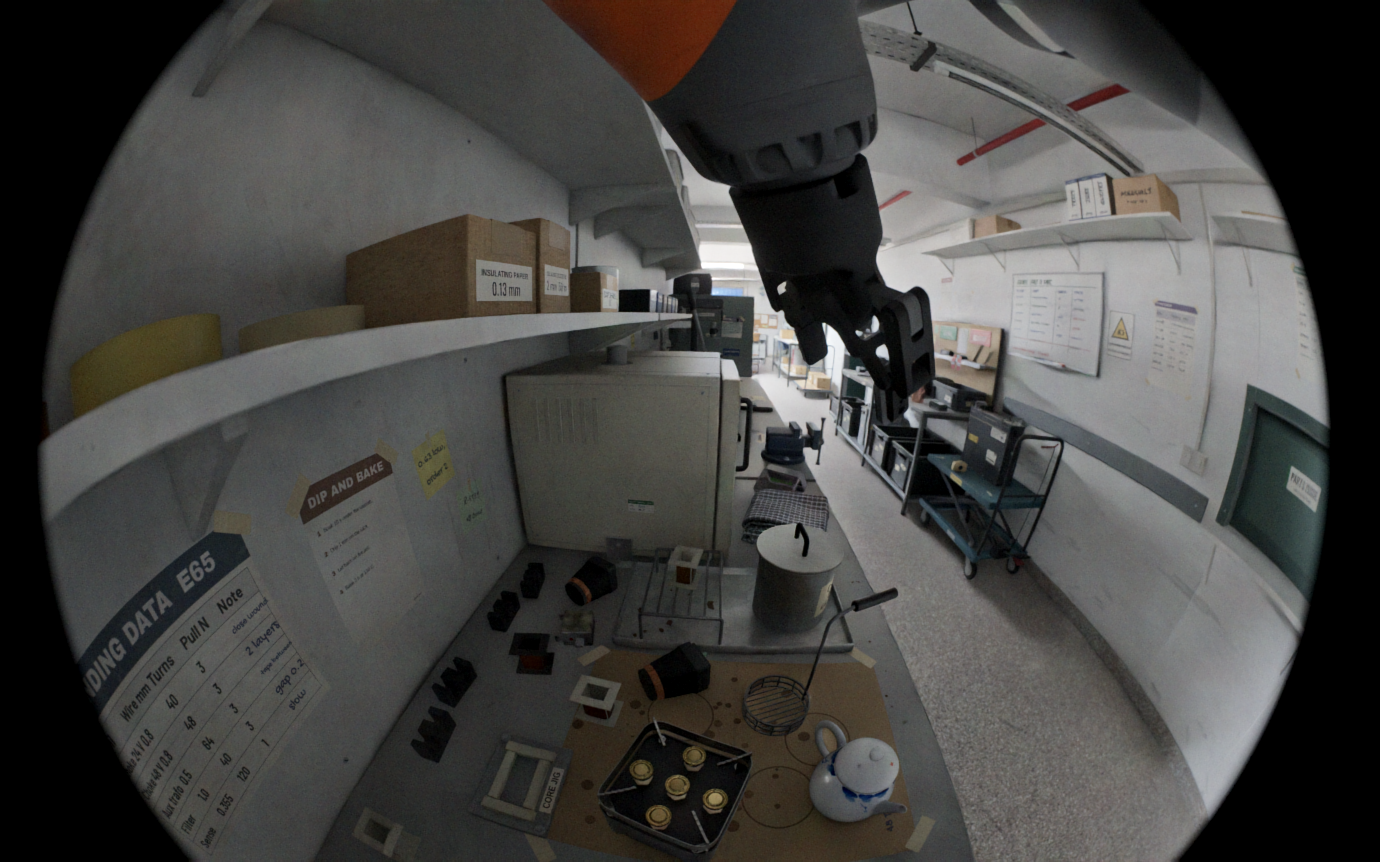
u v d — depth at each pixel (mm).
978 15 628
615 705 430
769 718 412
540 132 505
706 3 71
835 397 5125
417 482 448
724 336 2867
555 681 461
